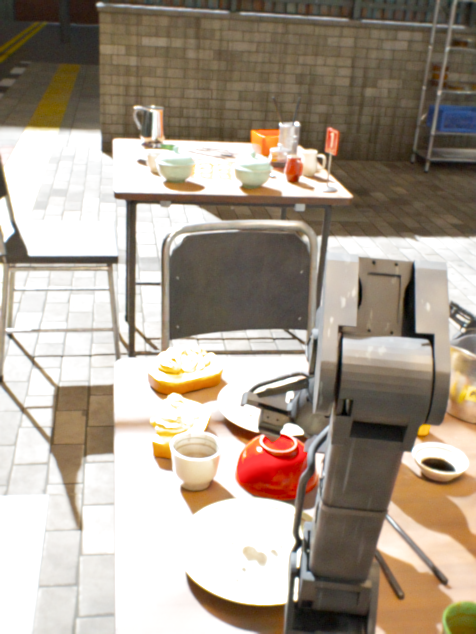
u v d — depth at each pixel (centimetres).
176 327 181.1
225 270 183.2
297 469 100.2
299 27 607.3
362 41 618.9
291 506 95.5
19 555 194.9
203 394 123.6
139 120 619.6
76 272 377.1
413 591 86.3
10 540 199.7
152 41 596.1
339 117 641.5
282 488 99.4
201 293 182.2
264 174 242.4
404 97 642.4
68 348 302.2
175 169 240.8
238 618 81.0
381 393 50.4
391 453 54.7
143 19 588.7
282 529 93.3
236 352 268.5
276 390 88.9
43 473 227.2
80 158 599.7
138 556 88.5
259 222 182.2
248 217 482.4
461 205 543.5
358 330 55.1
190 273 179.6
